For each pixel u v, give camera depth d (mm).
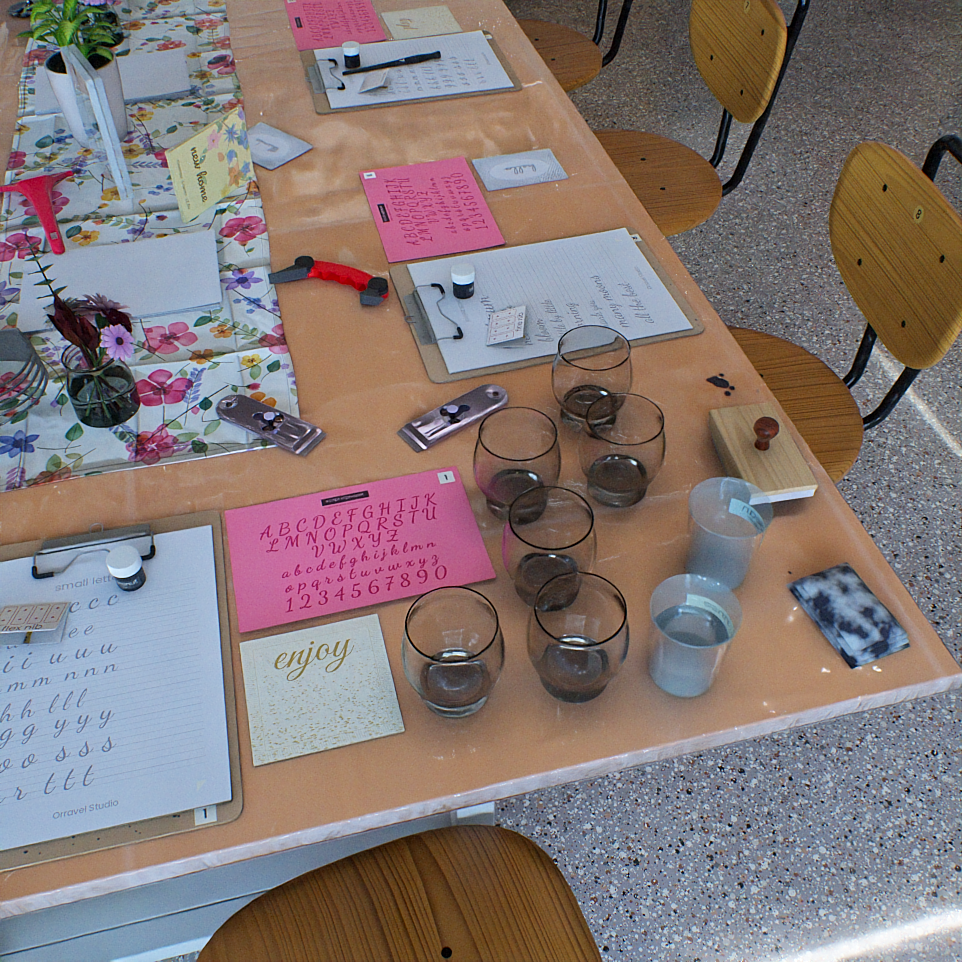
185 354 1228
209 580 982
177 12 1945
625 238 1381
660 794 1644
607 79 3424
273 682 906
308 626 950
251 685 904
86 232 1418
